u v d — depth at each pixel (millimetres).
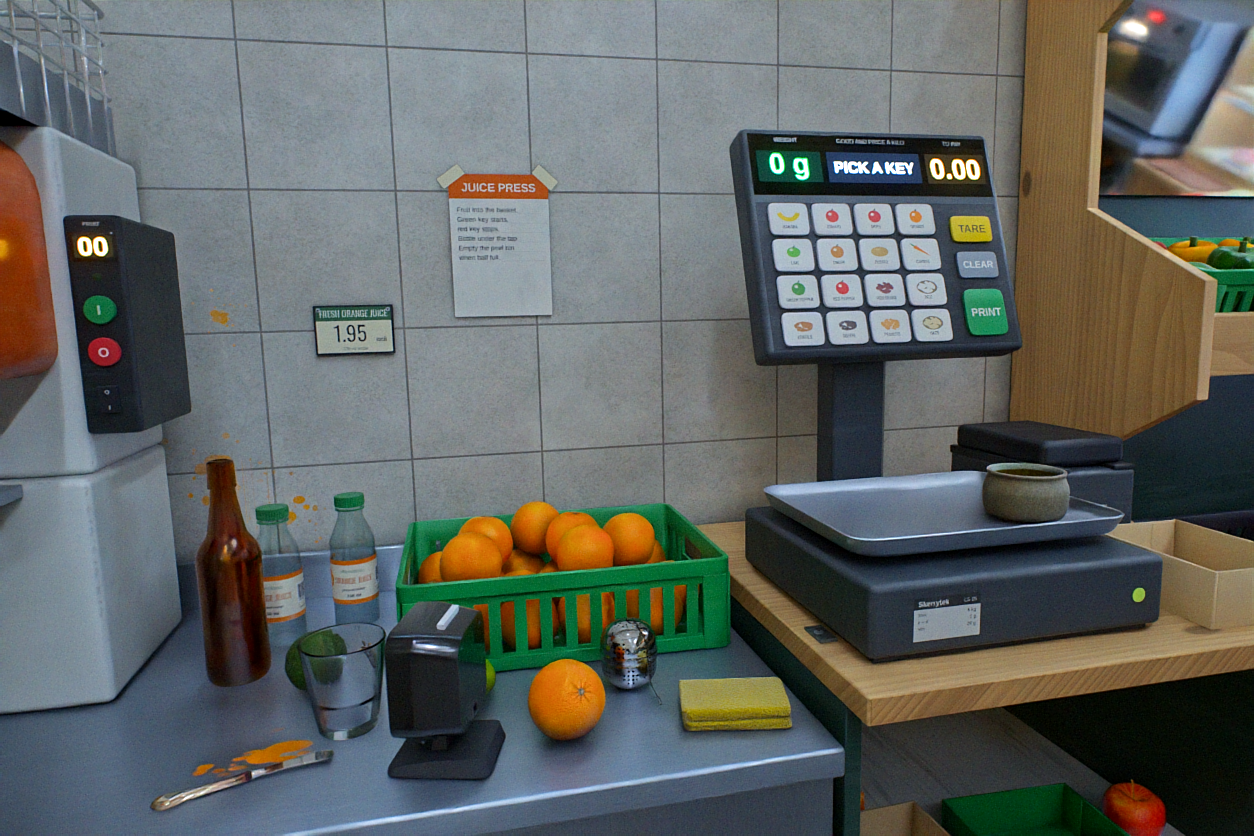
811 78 1284
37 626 853
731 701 807
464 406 1229
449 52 1158
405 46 1144
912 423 1408
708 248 1283
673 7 1221
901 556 871
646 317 1275
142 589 977
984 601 809
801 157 1070
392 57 1142
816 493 1077
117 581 906
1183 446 1522
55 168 821
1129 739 1188
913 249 1075
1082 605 837
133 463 973
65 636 860
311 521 1201
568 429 1270
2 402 836
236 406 1156
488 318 1220
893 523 931
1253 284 1107
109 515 895
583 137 1216
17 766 762
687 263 1278
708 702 806
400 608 910
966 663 798
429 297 1196
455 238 1190
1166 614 910
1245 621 872
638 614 982
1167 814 1130
